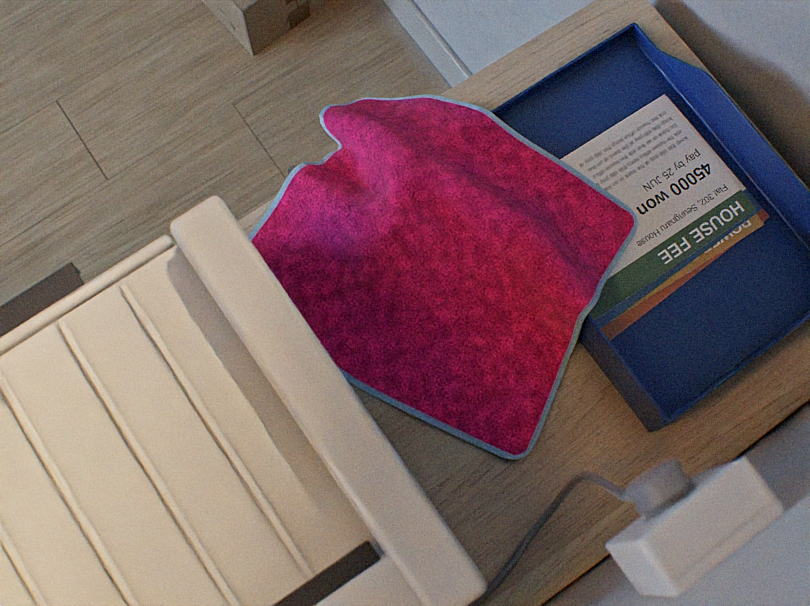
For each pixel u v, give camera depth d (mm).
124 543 687
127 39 1760
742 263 918
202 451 707
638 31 966
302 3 1724
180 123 1715
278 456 707
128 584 680
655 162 939
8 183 1679
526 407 875
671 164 939
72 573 681
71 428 709
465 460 866
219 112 1722
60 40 1758
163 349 722
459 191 865
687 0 1008
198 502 696
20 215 1663
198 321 733
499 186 912
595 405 881
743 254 920
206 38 1763
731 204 928
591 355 890
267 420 714
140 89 1732
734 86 1024
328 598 644
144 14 1775
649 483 567
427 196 866
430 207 867
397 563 649
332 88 1739
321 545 690
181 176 1688
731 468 547
